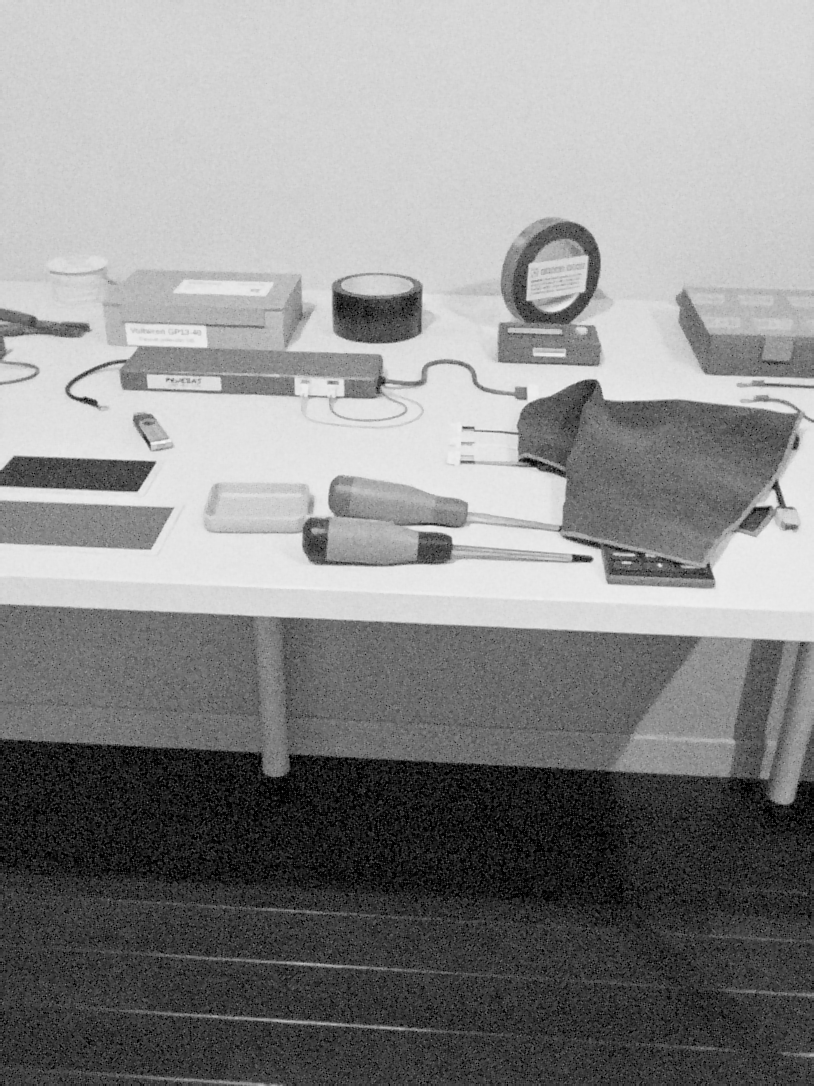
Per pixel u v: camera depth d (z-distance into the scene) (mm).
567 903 1444
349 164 1269
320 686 1641
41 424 964
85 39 1222
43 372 1078
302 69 1222
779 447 905
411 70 1216
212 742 1699
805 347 1072
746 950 1380
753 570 756
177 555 764
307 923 1409
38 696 1686
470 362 1118
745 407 969
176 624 1603
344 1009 1297
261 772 1662
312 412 996
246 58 1220
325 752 1694
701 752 1646
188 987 1321
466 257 1313
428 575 745
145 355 1059
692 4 1166
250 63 1223
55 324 1179
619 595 725
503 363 1117
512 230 1294
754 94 1205
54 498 839
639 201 1268
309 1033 1268
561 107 1224
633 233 1286
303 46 1211
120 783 1637
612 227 1285
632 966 1357
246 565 753
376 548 741
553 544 785
